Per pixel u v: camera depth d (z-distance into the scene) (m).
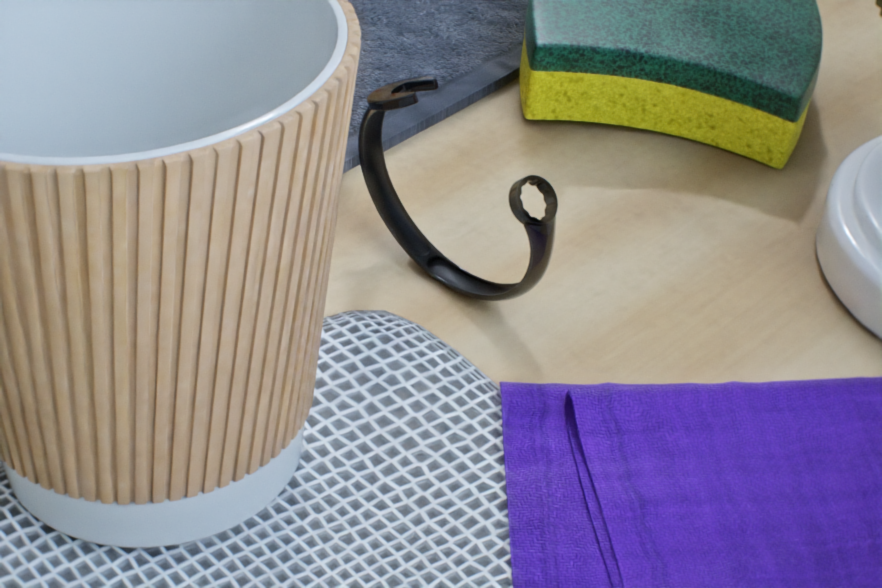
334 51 0.380
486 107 0.574
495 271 0.514
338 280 0.507
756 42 0.559
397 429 0.464
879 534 0.438
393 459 0.454
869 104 0.588
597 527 0.436
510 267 0.515
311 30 0.409
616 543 0.431
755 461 0.456
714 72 0.547
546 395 0.470
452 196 0.538
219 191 0.357
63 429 0.395
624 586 0.421
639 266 0.519
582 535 0.435
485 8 0.610
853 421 0.464
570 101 0.560
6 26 0.422
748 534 0.437
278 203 0.370
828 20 0.626
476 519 0.441
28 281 0.365
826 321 0.505
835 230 0.509
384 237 0.522
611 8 0.564
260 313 0.387
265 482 0.427
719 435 0.460
